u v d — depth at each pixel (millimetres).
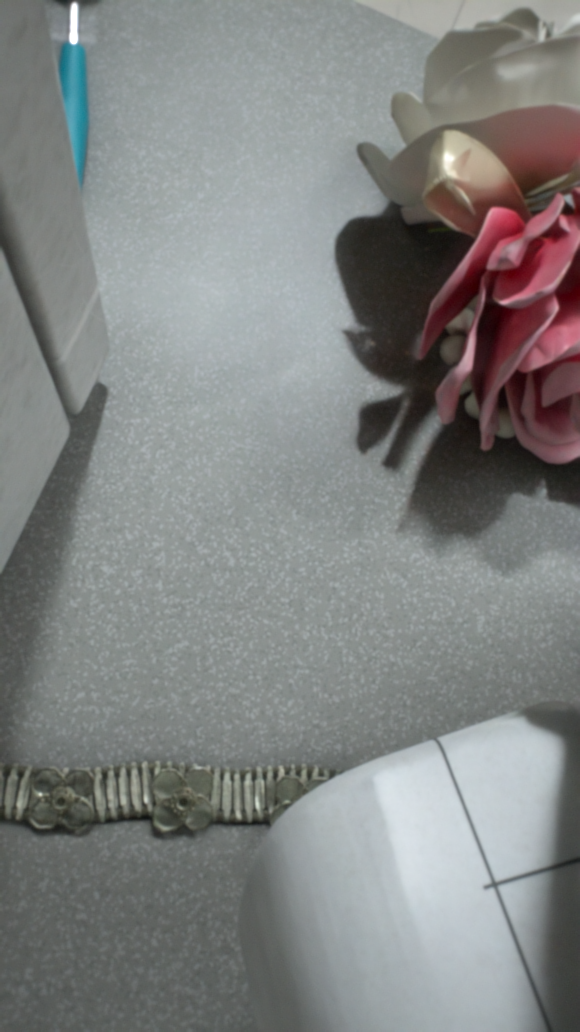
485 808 145
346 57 357
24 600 296
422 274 339
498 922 135
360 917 137
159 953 277
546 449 300
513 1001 129
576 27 281
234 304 328
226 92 347
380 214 343
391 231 342
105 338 287
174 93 344
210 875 284
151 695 294
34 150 174
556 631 315
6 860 278
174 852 284
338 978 136
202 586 304
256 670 300
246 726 295
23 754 285
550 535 323
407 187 288
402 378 329
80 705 291
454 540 318
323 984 138
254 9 356
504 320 274
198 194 336
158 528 306
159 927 279
